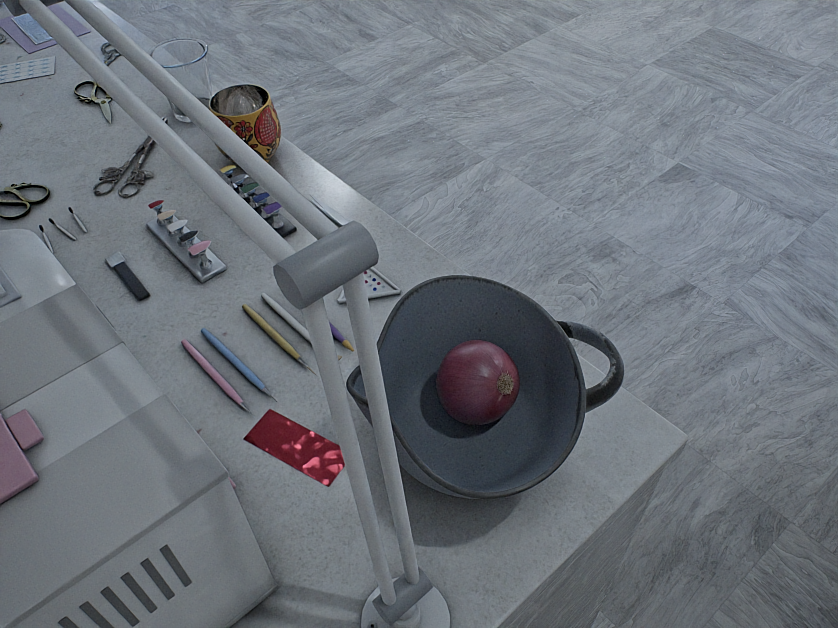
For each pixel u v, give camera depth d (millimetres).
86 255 857
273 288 811
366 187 2152
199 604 510
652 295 1824
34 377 492
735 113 2362
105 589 424
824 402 1593
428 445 650
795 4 2866
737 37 2700
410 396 678
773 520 1411
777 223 1994
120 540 411
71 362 500
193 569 478
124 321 784
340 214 895
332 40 2770
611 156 2223
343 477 648
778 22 2770
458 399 617
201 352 751
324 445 670
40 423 468
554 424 627
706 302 1803
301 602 574
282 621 564
